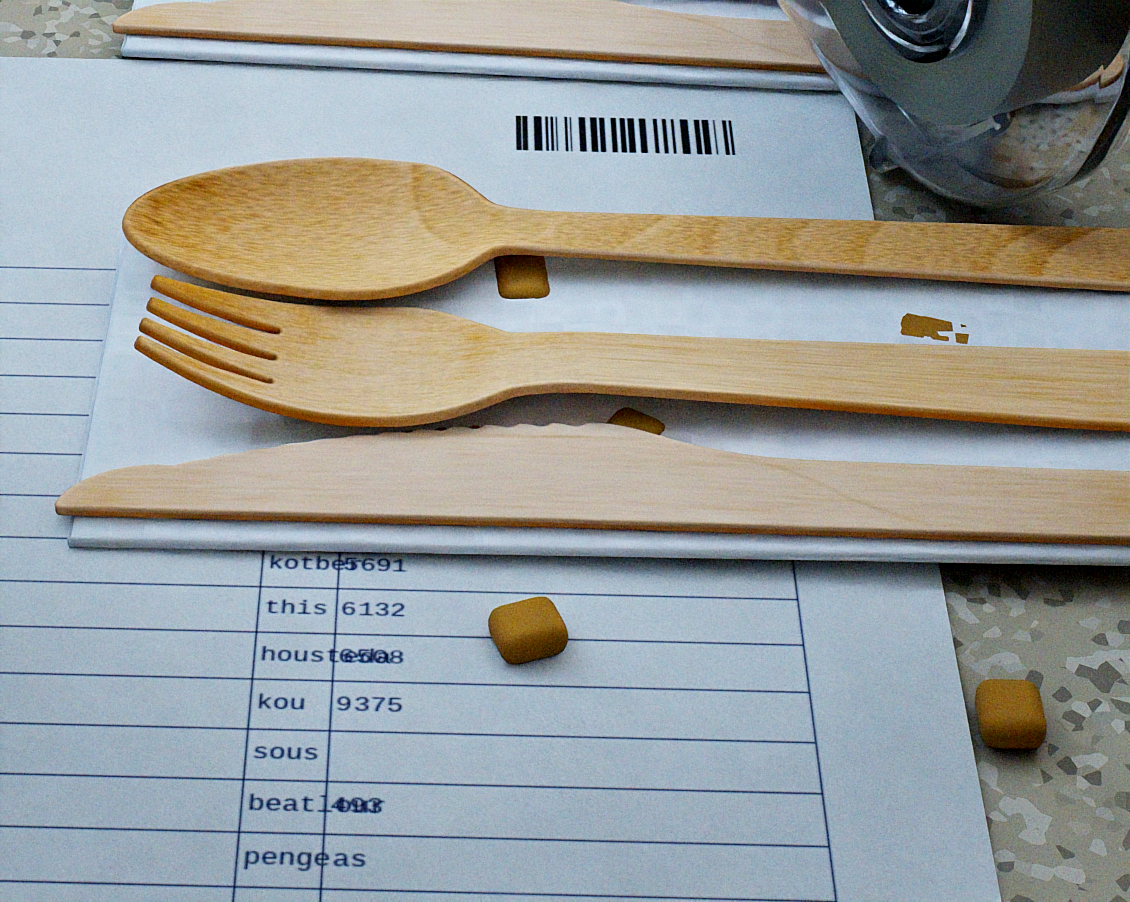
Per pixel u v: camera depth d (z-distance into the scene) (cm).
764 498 38.0
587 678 36.0
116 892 33.2
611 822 34.1
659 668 36.1
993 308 41.4
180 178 42.8
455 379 39.7
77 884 33.2
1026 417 39.0
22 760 34.8
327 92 46.4
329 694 35.7
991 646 36.6
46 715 35.4
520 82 46.7
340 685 35.8
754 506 37.8
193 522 37.9
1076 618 37.1
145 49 47.0
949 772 34.8
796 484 38.2
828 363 39.9
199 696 35.7
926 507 37.8
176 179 44.4
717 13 48.1
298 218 42.8
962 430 39.3
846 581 37.4
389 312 41.0
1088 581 37.6
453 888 33.3
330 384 39.7
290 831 33.9
